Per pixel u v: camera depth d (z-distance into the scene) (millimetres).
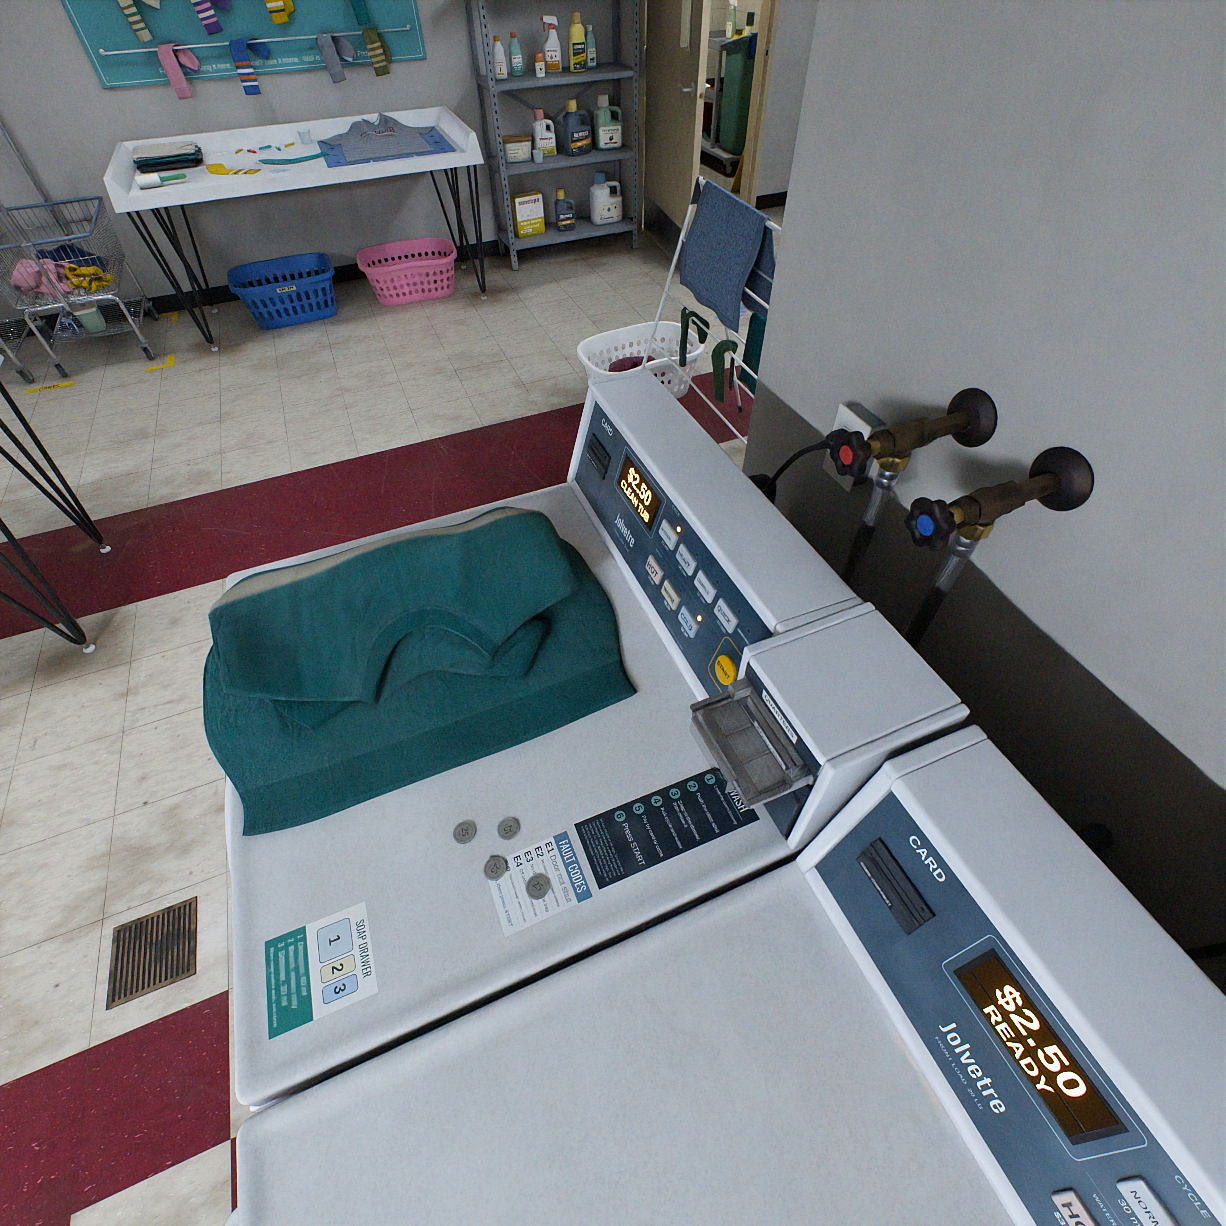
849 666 601
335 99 3715
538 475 2897
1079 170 576
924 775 529
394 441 3097
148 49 3251
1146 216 540
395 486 2862
